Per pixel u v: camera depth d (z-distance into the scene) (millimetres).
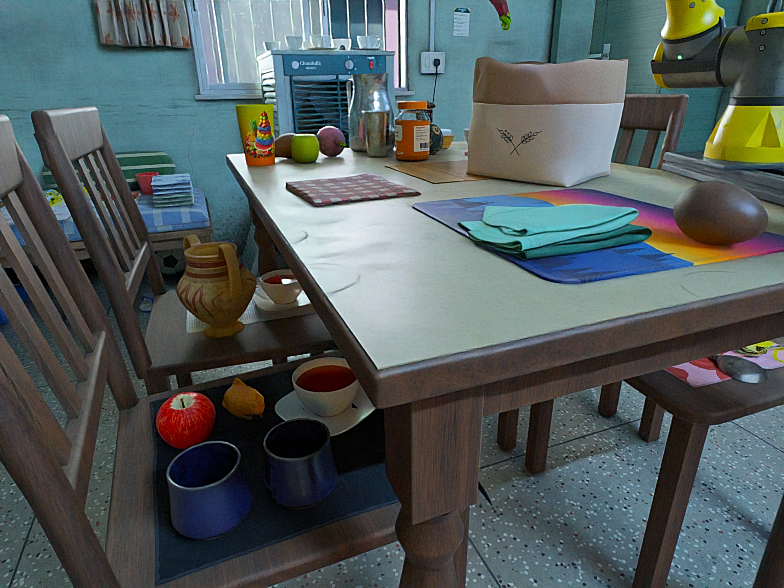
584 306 356
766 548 770
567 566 1002
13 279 2266
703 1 767
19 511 1160
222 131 2721
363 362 296
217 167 2776
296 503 568
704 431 771
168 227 2107
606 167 843
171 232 2109
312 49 2339
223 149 2754
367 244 512
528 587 961
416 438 360
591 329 330
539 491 1190
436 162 1081
